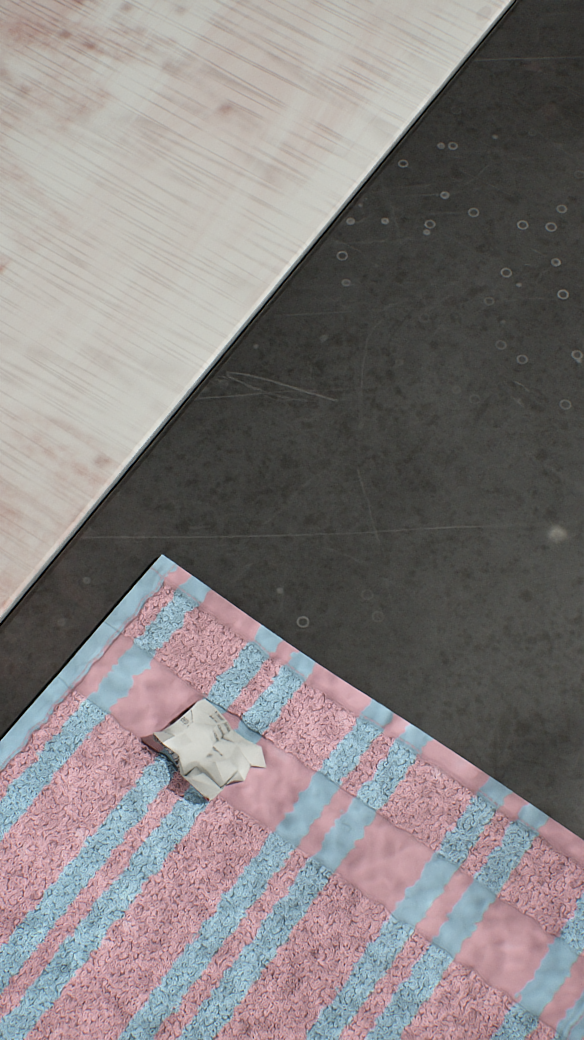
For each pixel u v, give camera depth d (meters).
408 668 0.858
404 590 0.878
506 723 0.845
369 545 0.890
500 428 0.923
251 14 1.056
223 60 1.039
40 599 0.873
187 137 1.011
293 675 0.851
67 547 0.888
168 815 0.818
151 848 0.810
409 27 1.052
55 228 0.980
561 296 0.963
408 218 0.986
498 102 1.026
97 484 0.904
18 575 0.879
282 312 0.956
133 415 0.924
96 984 0.781
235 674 0.851
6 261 0.969
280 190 0.994
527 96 1.029
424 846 0.812
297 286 0.964
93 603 0.872
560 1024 0.775
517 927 0.795
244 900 0.799
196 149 1.007
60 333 0.947
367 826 0.816
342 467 0.911
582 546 0.891
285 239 0.978
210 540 0.890
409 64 1.039
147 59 1.038
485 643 0.865
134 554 0.885
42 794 0.822
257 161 1.004
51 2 1.058
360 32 1.050
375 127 1.017
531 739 0.842
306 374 0.937
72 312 0.954
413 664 0.859
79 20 1.052
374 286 0.964
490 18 1.057
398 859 0.809
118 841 0.811
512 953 0.790
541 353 0.945
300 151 1.008
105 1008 0.776
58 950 0.788
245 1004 0.777
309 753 0.833
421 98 1.027
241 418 0.924
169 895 0.800
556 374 0.939
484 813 0.820
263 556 0.886
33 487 0.903
